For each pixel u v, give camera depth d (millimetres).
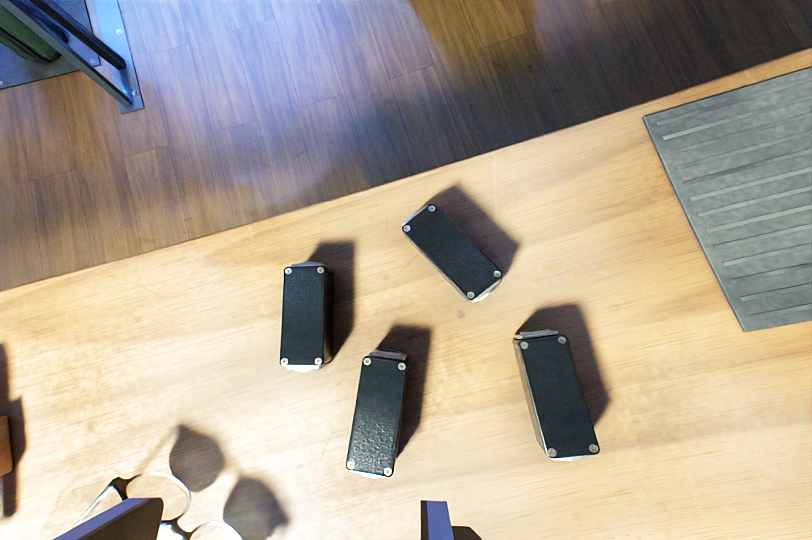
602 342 298
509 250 319
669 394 287
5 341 349
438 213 299
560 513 280
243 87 1457
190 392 324
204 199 1386
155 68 1509
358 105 1395
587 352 298
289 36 1477
